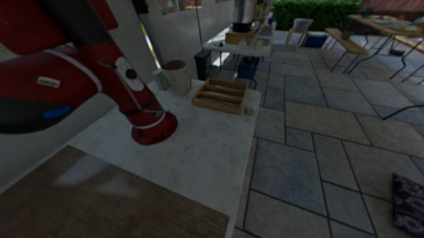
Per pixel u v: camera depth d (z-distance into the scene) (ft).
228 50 4.380
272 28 6.412
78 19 0.780
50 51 0.883
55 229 1.096
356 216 2.905
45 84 0.786
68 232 1.080
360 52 6.381
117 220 1.132
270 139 4.426
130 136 1.792
